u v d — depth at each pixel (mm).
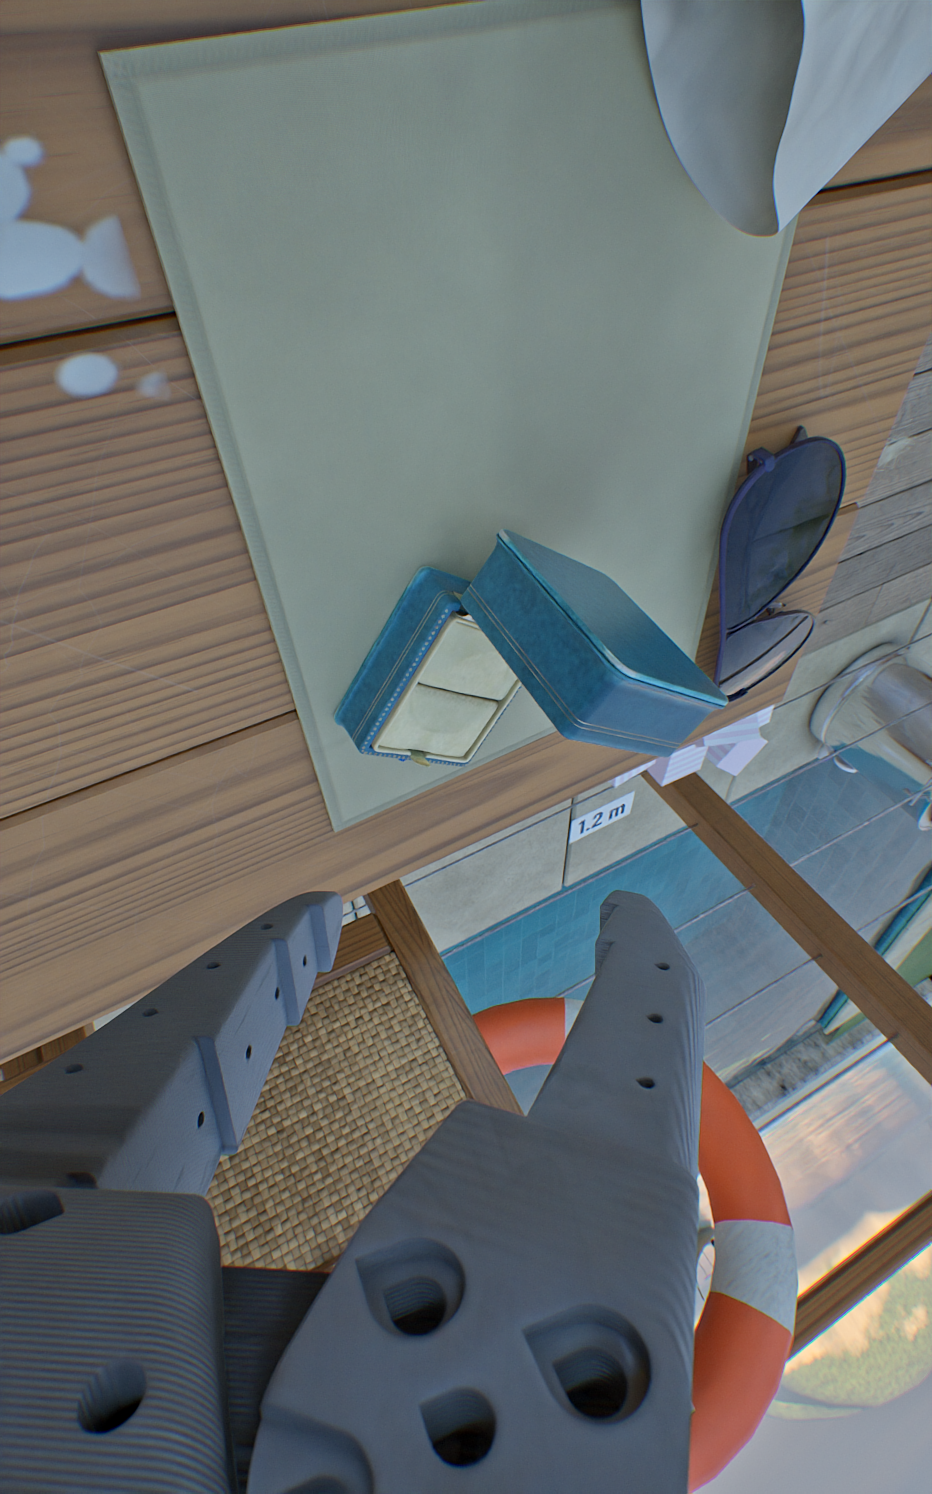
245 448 192
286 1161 581
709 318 236
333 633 244
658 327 229
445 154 172
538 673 204
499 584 218
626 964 93
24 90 135
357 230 173
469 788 343
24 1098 75
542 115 176
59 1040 1323
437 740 271
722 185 203
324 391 193
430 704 256
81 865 259
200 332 171
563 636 200
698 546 306
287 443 197
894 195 244
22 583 190
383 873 353
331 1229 560
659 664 206
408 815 333
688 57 180
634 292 218
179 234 157
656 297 222
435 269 187
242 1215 559
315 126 157
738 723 954
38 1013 298
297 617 233
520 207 187
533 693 205
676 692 202
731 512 281
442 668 248
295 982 105
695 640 349
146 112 143
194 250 160
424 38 156
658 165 197
